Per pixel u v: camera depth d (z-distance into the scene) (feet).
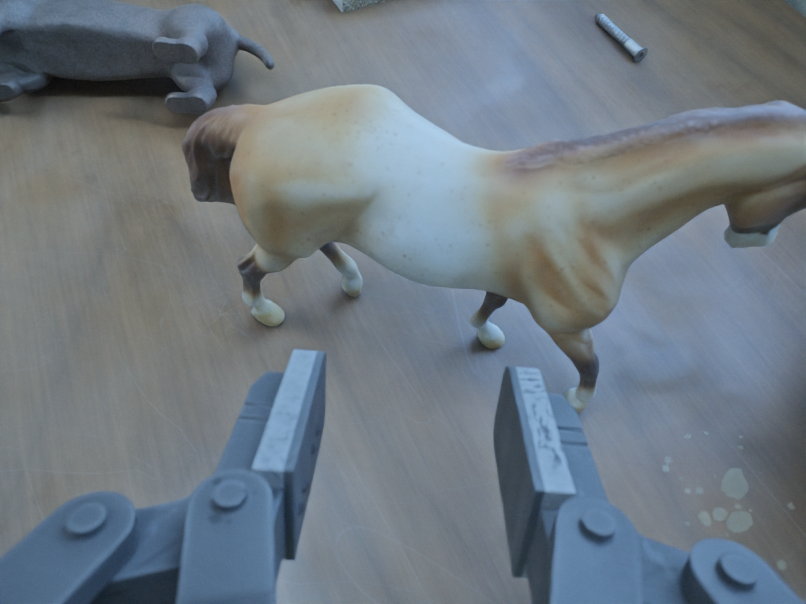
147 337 0.893
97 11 1.056
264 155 0.588
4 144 1.071
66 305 0.912
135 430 0.819
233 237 0.999
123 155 1.077
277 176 0.580
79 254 0.961
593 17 1.399
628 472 0.835
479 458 0.831
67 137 1.090
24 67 1.082
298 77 1.219
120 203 1.020
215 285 0.948
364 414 0.853
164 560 0.273
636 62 1.321
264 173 0.587
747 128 0.494
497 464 0.420
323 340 0.910
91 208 1.010
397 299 0.958
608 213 0.546
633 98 1.256
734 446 0.866
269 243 0.670
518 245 0.577
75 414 0.825
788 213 0.561
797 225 1.100
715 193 0.524
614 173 0.529
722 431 0.877
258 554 0.261
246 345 0.897
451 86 1.237
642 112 1.235
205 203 1.033
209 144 0.685
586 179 0.539
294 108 0.599
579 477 0.339
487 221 0.572
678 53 1.348
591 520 0.286
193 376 0.866
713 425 0.881
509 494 0.373
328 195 0.568
